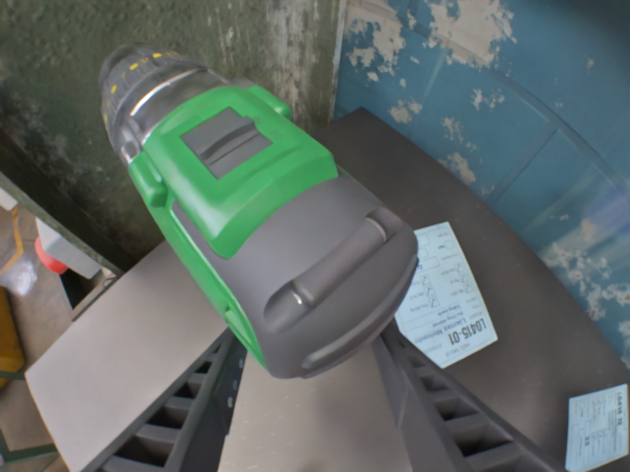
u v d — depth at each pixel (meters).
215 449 0.053
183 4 0.242
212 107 0.075
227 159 0.067
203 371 0.069
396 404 0.066
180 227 0.071
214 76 0.085
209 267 0.066
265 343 0.061
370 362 0.260
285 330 0.058
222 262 0.064
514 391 0.246
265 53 0.397
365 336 0.070
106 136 0.299
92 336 0.246
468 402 0.052
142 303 0.269
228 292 0.064
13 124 0.181
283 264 0.058
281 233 0.060
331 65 0.398
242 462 0.212
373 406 0.242
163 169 0.067
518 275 0.305
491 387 0.249
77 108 0.238
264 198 0.061
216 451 0.053
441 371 0.064
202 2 0.257
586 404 0.231
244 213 0.060
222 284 0.065
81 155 0.284
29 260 1.105
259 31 0.354
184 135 0.071
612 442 0.204
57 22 0.153
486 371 0.257
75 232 0.266
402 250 0.067
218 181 0.064
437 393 0.056
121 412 0.217
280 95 0.501
